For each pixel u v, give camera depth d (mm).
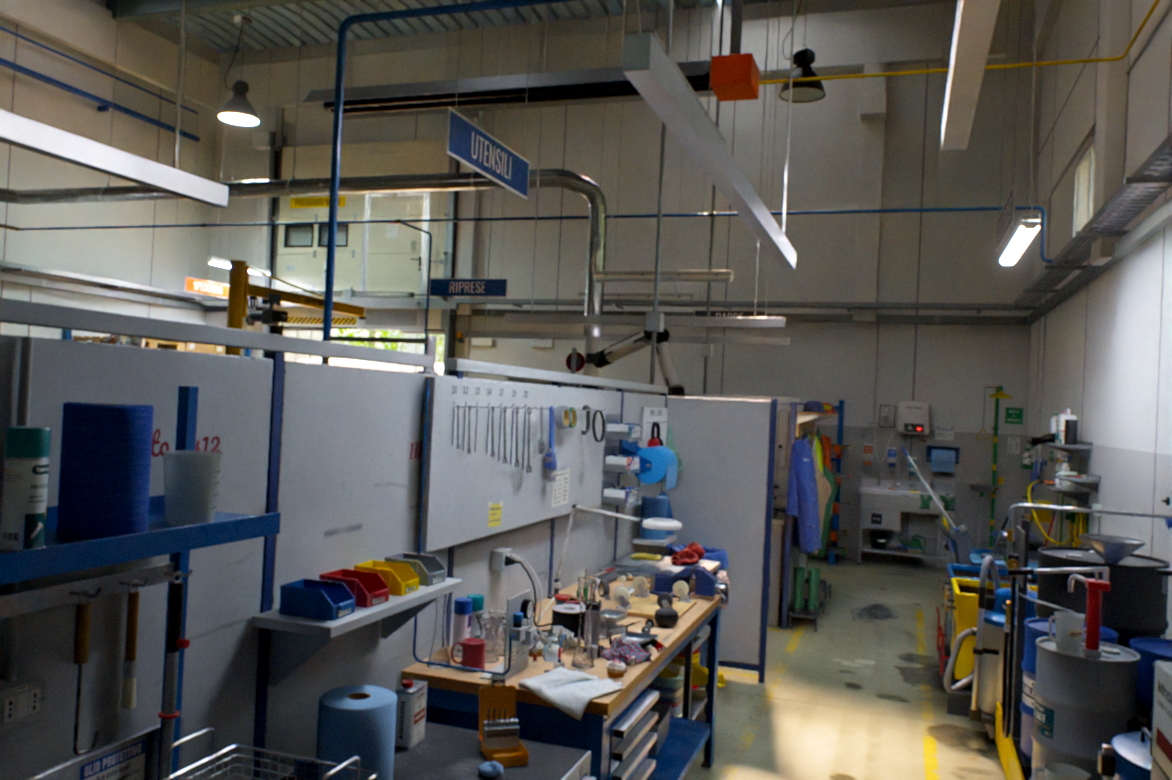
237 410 2289
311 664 2624
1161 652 3936
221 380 2231
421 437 3168
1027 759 4240
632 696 3205
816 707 5697
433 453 3156
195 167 14695
